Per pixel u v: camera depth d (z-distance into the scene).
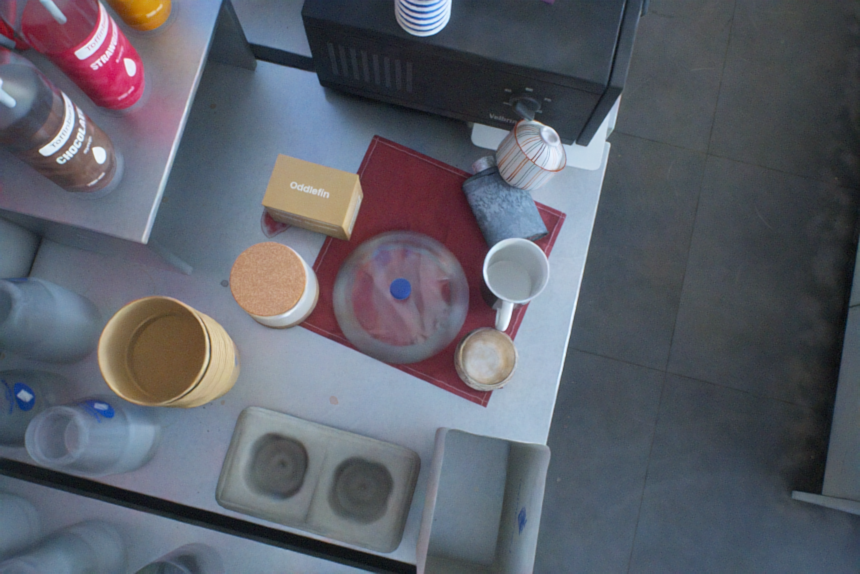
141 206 0.767
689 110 1.936
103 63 0.686
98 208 0.766
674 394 1.802
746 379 1.810
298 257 0.866
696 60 1.962
